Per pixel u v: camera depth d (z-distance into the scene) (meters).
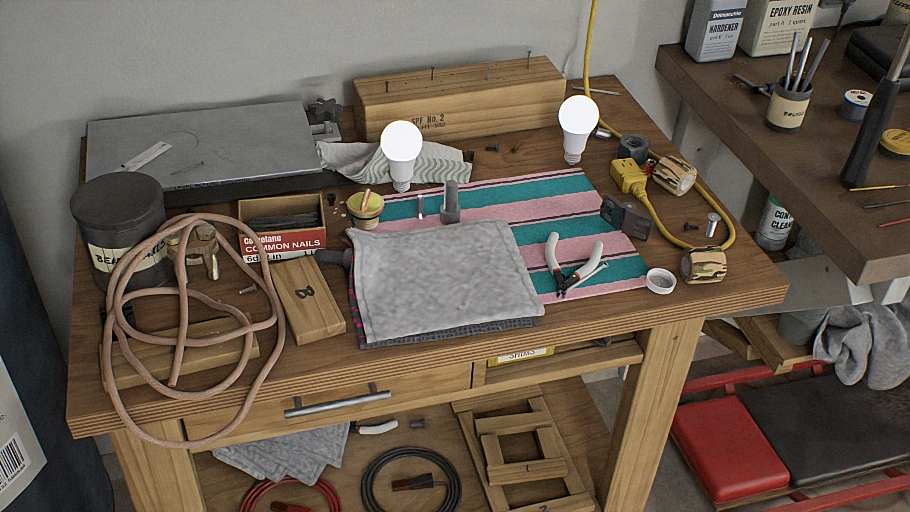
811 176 1.321
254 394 1.028
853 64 1.597
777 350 1.705
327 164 1.366
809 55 1.617
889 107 1.210
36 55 1.318
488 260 1.192
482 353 1.120
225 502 1.597
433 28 1.476
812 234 1.279
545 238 1.253
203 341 1.043
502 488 1.642
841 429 2.038
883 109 1.214
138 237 1.088
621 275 1.201
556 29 1.546
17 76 1.330
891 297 1.303
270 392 1.055
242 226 1.157
